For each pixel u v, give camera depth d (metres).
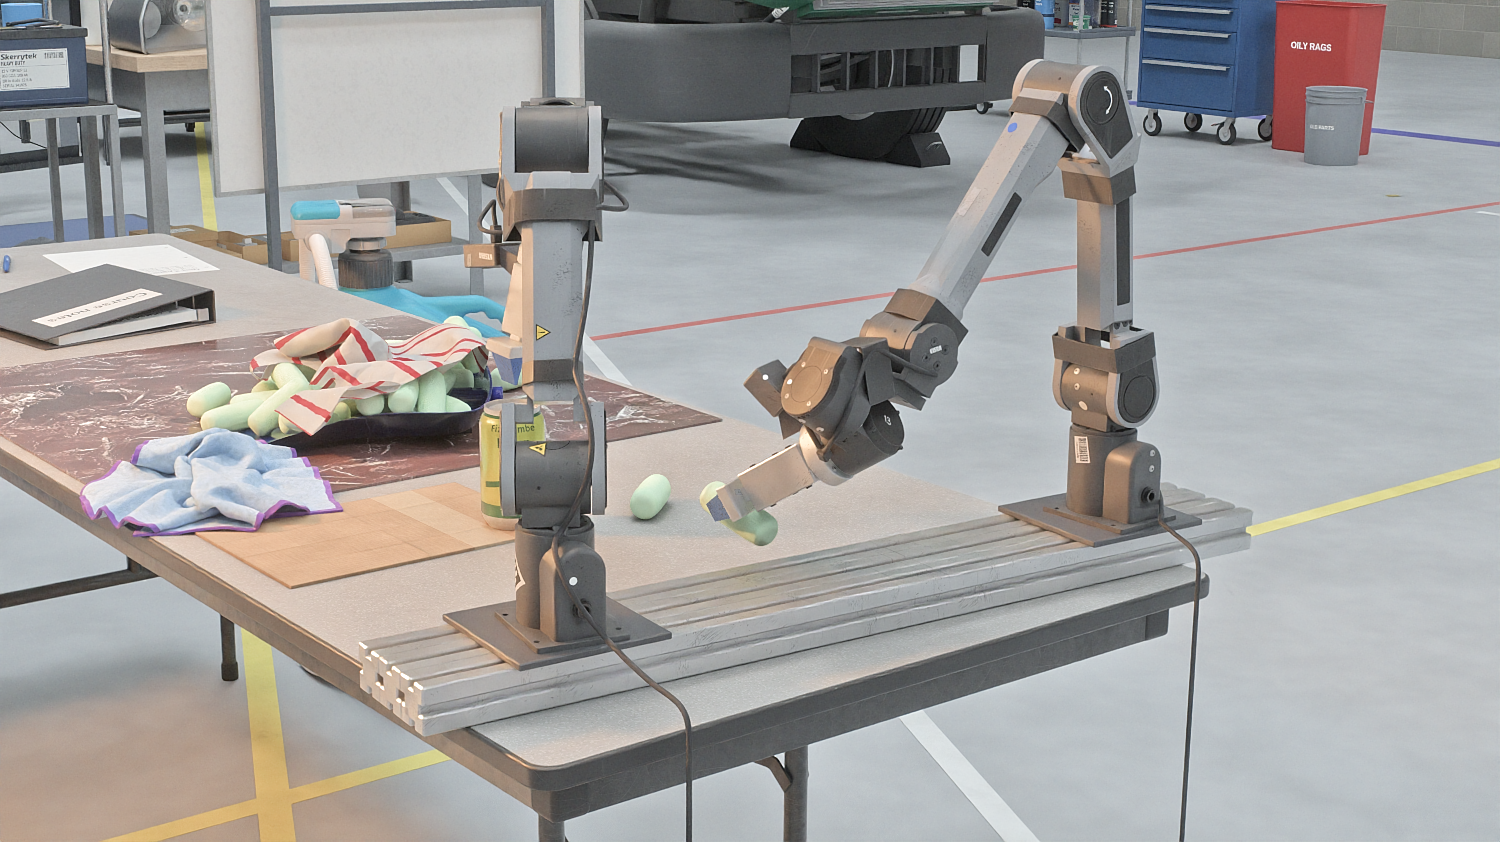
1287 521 4.718
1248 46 11.169
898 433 1.849
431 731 1.622
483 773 1.696
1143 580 1.998
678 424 2.539
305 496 2.231
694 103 8.610
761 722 1.686
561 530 1.684
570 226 1.703
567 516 1.678
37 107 6.060
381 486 2.283
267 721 3.563
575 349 1.687
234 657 3.736
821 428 1.801
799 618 1.797
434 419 2.414
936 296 1.840
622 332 6.608
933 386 1.839
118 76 6.339
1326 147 10.555
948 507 2.224
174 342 2.971
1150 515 2.011
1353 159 10.587
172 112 6.365
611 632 1.700
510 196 1.722
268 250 4.934
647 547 2.084
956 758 3.435
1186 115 11.955
